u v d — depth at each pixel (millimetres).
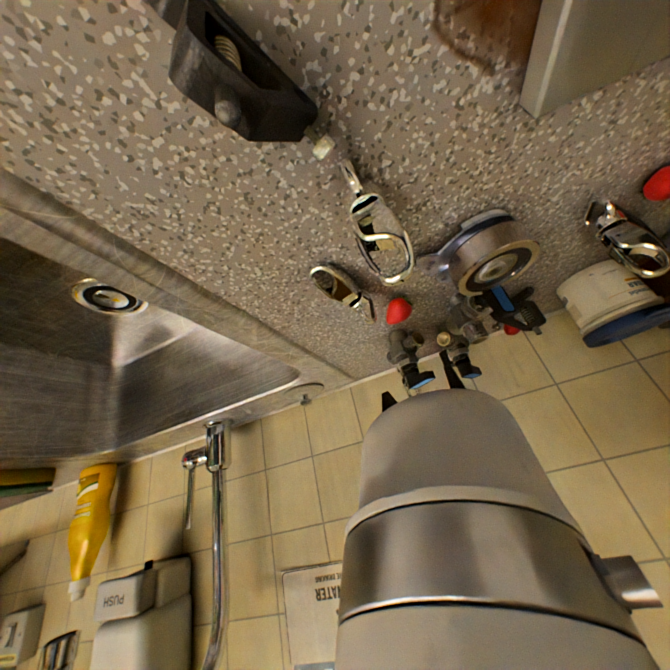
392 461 105
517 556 61
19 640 529
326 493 444
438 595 58
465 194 173
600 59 108
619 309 278
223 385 460
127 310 432
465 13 99
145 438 488
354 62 104
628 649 52
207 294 193
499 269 199
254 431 536
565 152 163
